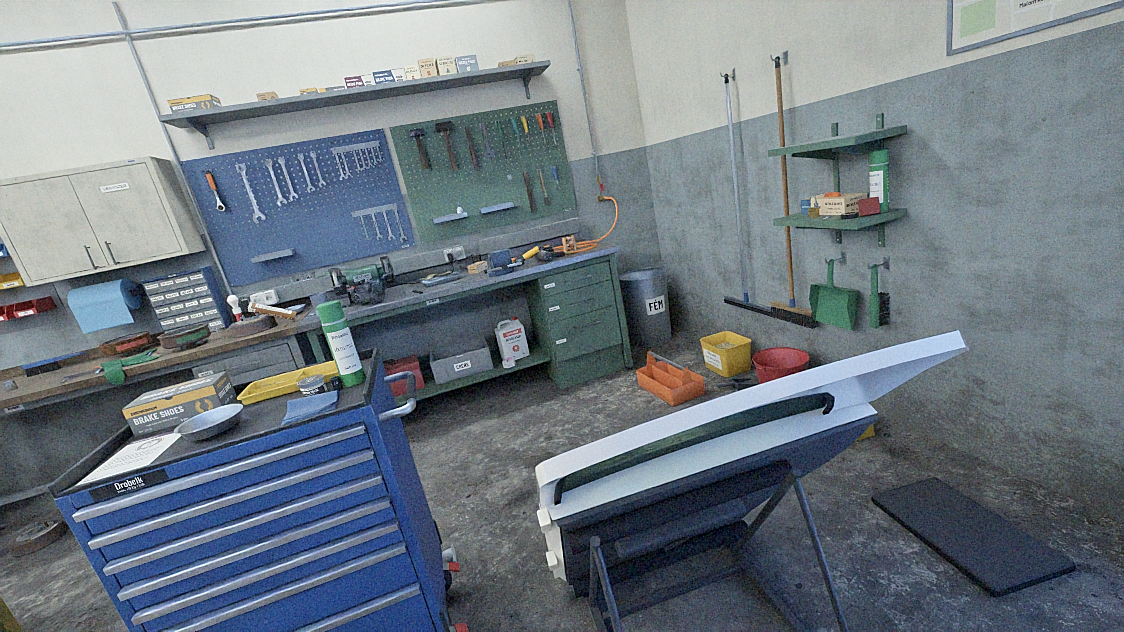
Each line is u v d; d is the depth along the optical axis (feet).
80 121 8.988
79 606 7.017
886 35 6.000
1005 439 5.929
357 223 10.697
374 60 10.209
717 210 10.237
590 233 12.458
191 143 9.560
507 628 5.260
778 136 8.094
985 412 6.071
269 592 4.030
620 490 4.041
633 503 4.032
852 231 7.216
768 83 7.996
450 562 5.901
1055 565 4.606
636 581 5.518
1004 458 6.000
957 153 5.595
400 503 4.231
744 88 8.546
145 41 9.031
